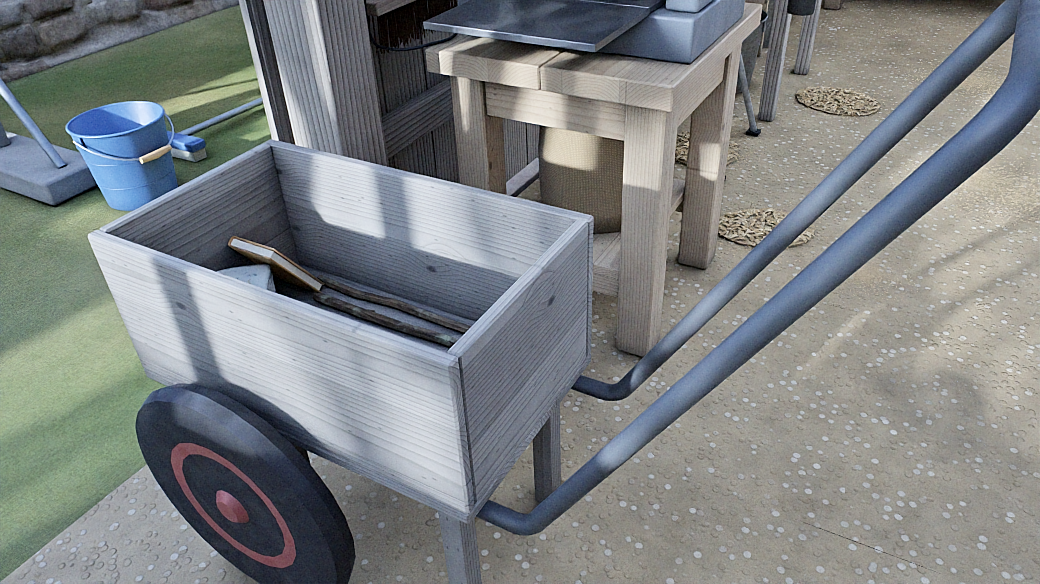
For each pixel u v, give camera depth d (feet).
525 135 7.569
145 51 11.751
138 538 4.316
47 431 5.038
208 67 11.022
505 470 3.271
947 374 5.178
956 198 7.127
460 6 4.474
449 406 2.726
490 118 5.084
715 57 4.664
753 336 2.029
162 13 12.692
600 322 5.789
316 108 4.454
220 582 4.065
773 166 7.794
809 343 5.503
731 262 6.389
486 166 5.215
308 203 4.274
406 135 5.679
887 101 9.060
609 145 5.070
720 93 5.441
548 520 2.959
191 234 3.861
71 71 11.094
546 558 4.108
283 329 3.012
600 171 5.162
